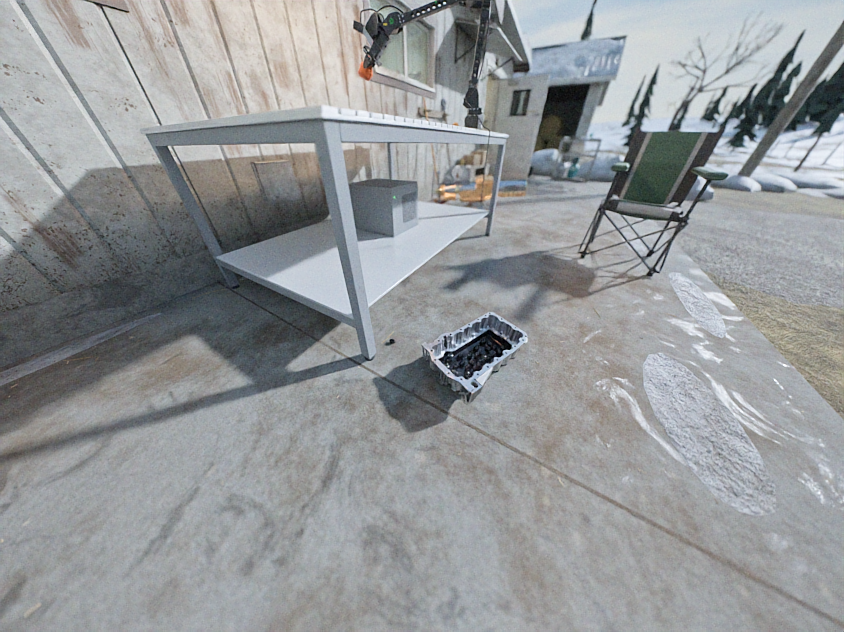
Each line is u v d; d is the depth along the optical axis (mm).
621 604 452
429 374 935
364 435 734
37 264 926
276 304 1318
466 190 2929
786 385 886
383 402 831
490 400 841
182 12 1053
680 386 880
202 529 538
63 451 666
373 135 638
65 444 682
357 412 798
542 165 6843
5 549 495
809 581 471
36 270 930
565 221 2804
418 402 833
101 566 481
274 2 1330
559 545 526
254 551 511
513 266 1749
